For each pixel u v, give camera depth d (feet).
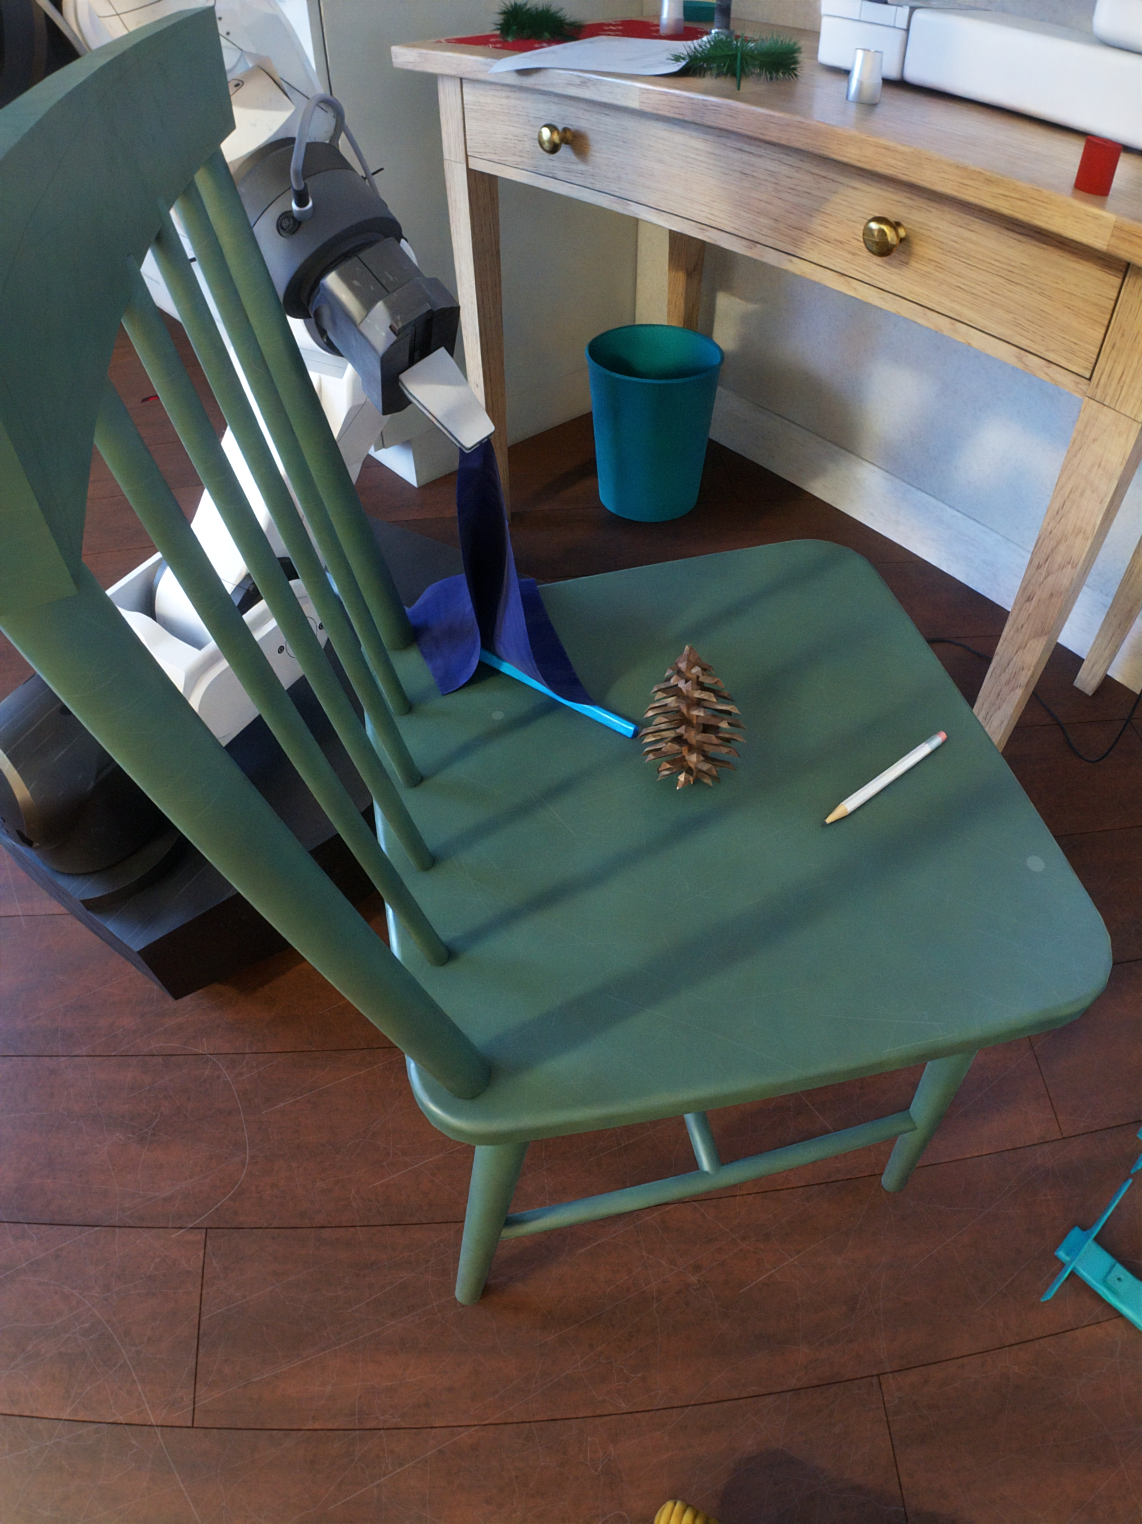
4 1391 2.193
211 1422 2.201
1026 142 2.089
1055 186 1.779
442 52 2.928
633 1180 2.719
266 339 1.539
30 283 0.503
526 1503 2.100
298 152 1.363
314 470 1.753
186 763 0.690
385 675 1.892
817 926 1.644
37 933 3.258
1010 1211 2.604
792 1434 2.212
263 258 1.463
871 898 1.682
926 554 4.732
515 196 4.384
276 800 2.995
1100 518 2.230
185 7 1.259
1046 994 1.540
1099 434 2.104
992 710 2.896
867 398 4.533
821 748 1.924
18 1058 2.917
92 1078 2.887
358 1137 2.799
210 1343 2.350
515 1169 1.742
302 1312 2.429
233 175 1.540
